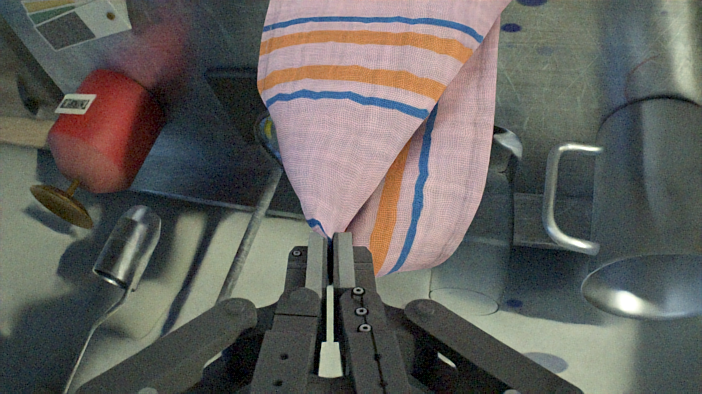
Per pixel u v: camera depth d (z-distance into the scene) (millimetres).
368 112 212
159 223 383
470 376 127
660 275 413
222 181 695
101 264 346
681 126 370
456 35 237
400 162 223
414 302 150
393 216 204
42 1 529
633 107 405
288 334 129
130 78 616
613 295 411
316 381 122
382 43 232
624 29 358
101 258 350
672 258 415
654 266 422
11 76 833
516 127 482
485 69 245
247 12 468
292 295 150
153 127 635
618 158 392
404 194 210
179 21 505
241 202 663
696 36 337
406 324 144
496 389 120
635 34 357
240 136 645
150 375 117
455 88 243
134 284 354
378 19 243
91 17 520
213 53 530
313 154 204
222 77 538
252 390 109
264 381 112
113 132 580
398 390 111
